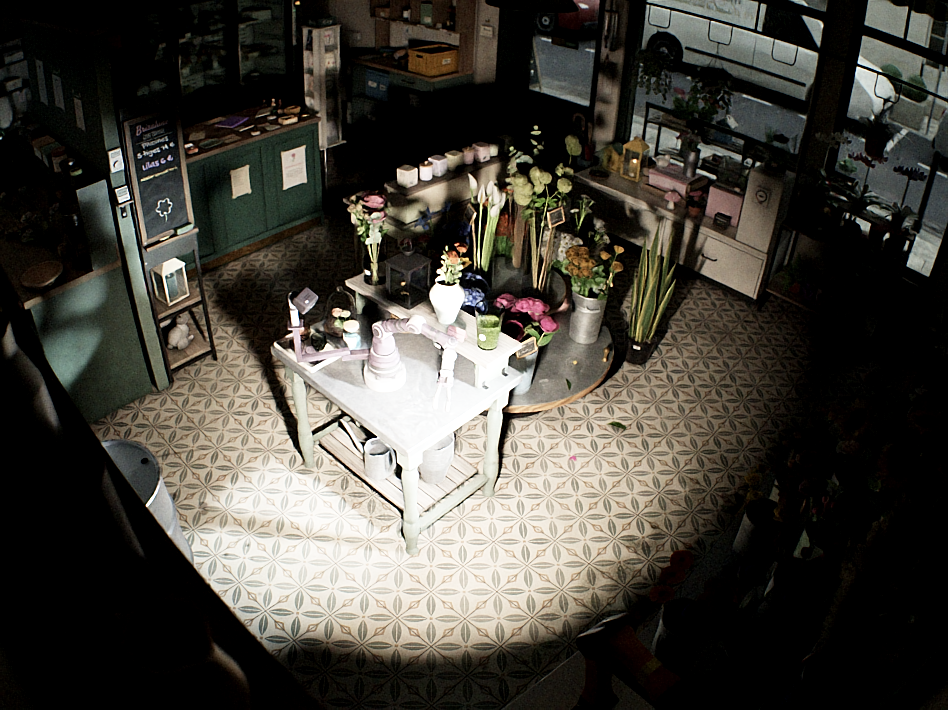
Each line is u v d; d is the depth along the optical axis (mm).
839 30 4057
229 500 3283
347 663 2618
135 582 800
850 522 2176
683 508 3383
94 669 739
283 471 3473
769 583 2188
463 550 3142
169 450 3521
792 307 4986
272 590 2881
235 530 3135
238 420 3753
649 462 3645
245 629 829
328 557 3059
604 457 3668
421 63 6227
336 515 3266
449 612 2861
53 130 3684
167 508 2479
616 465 3622
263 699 748
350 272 5063
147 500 2314
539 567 3078
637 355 4276
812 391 4175
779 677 1918
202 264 4932
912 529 1988
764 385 4209
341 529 3199
